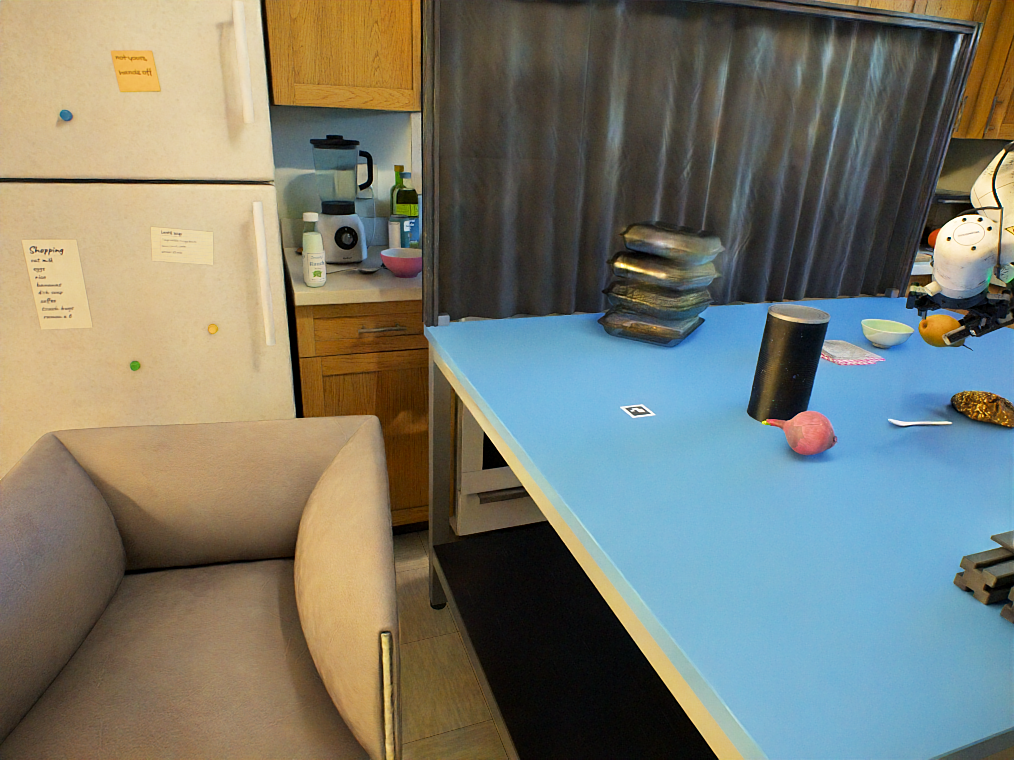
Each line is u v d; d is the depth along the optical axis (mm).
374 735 938
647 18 1547
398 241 1995
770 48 1685
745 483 959
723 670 626
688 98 1657
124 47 1306
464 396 1364
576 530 862
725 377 1366
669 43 1584
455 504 2176
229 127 1421
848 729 570
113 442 1321
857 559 799
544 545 1845
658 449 1048
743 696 598
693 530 841
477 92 1486
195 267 1503
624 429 1112
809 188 1895
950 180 3117
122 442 1323
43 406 1503
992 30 2576
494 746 1509
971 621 704
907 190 2029
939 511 910
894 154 1961
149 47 1320
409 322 1886
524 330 1612
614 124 1614
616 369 1383
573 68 1528
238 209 1488
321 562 1071
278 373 1664
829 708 590
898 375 1424
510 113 1518
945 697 607
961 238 899
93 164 1362
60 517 1144
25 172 1327
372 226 2319
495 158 1543
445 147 1502
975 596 738
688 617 691
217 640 1120
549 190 1619
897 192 2004
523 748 1245
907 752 551
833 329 1738
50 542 1095
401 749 976
